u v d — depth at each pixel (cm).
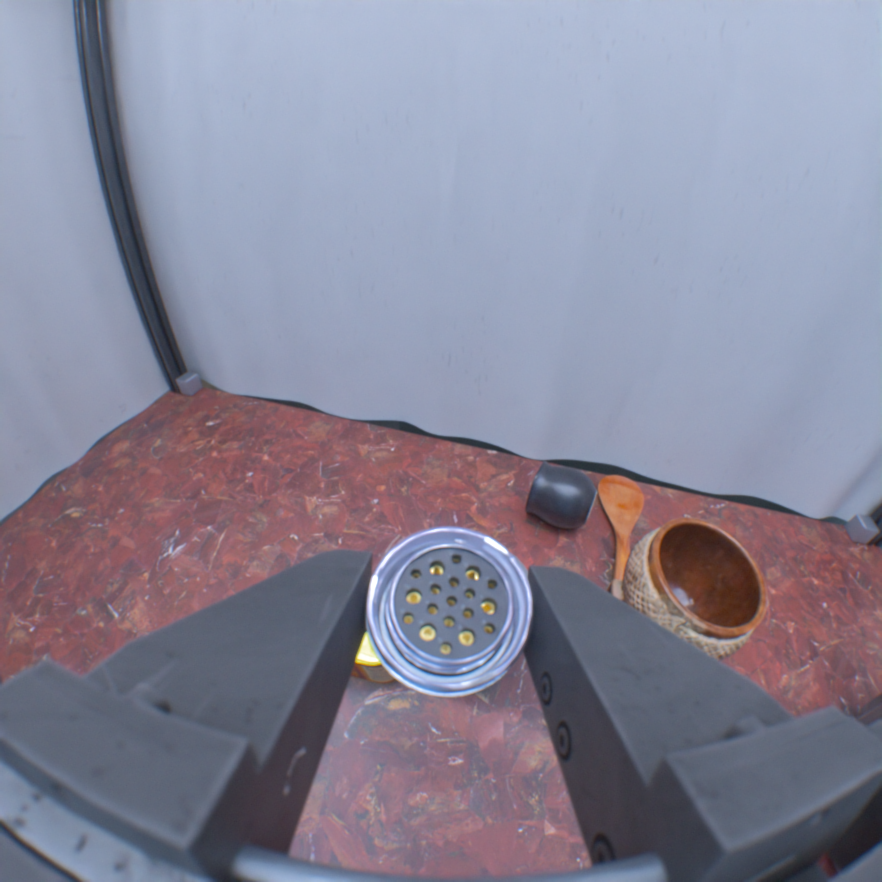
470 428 53.3
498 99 26.0
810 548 36.4
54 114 23.8
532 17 20.0
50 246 32.4
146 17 21.4
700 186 25.9
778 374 32.6
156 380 60.1
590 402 44.7
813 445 36.5
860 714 16.6
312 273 42.9
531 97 25.1
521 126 27.2
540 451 50.1
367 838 16.3
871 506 36.2
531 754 21.8
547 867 14.7
